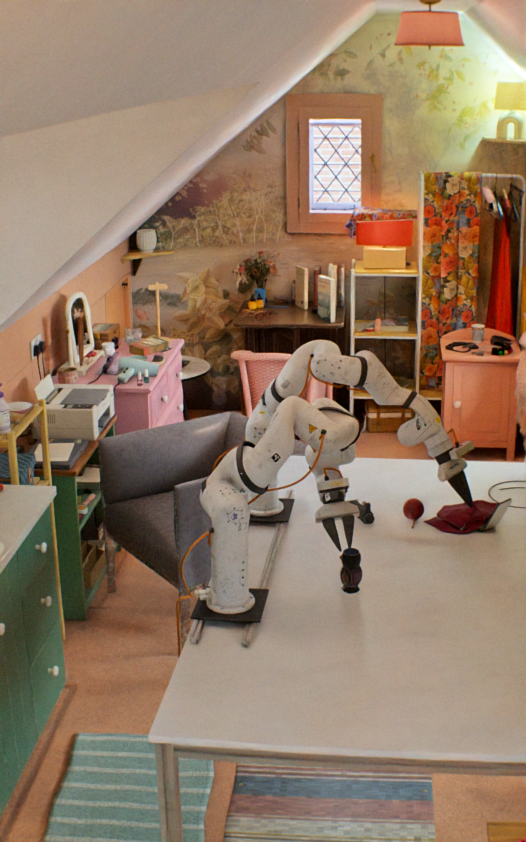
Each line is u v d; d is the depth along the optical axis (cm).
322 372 325.0
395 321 709.5
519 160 681.3
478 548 327.3
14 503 366.8
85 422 478.9
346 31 568.6
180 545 427.7
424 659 267.0
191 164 531.7
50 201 405.4
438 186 663.9
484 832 333.9
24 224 408.9
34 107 118.7
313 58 551.5
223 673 262.0
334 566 317.3
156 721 242.4
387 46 667.3
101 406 491.6
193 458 485.6
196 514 427.6
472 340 663.2
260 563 319.7
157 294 602.8
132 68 147.8
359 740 234.9
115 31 117.1
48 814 344.1
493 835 220.9
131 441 477.1
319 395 636.6
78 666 433.5
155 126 393.9
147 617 472.8
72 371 531.2
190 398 747.6
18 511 360.3
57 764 370.5
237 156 696.1
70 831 334.7
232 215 707.8
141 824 339.3
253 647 273.8
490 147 680.5
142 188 401.2
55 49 102.5
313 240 708.3
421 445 677.8
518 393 623.8
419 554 324.1
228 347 734.6
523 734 235.2
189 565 432.0
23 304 426.1
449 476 340.2
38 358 516.8
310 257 711.8
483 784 357.8
